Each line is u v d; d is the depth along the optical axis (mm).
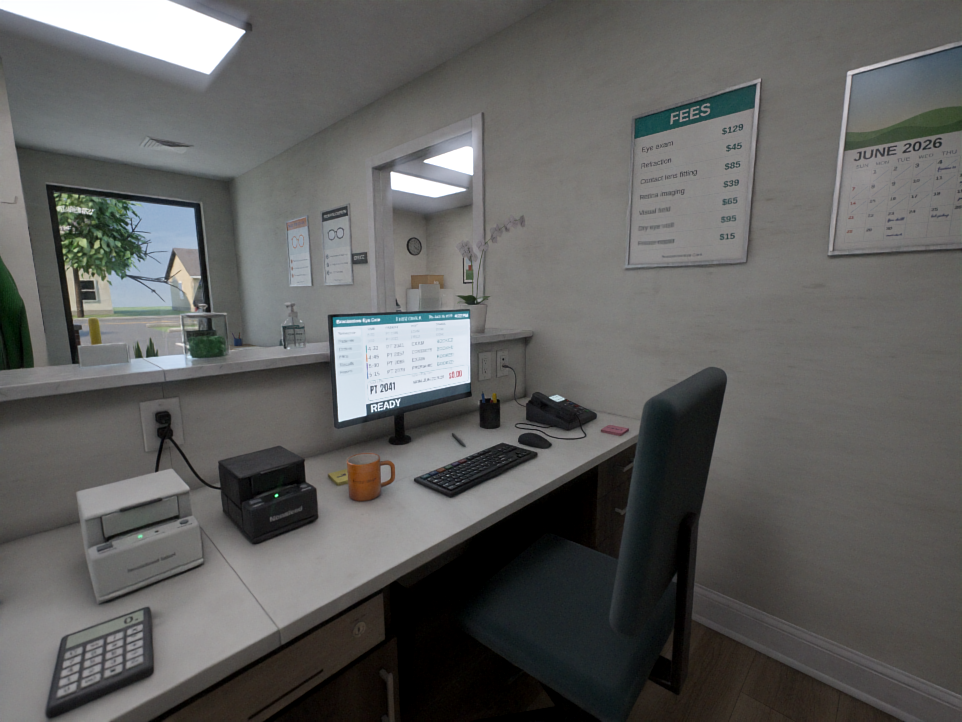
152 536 759
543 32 1859
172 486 833
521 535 1704
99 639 624
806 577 1421
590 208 1801
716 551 1607
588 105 1756
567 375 1971
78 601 724
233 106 2799
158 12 1826
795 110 1306
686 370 1609
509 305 2159
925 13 1105
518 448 1390
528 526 1673
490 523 1006
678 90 1521
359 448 1436
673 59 1521
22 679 577
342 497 1089
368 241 2952
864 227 1224
